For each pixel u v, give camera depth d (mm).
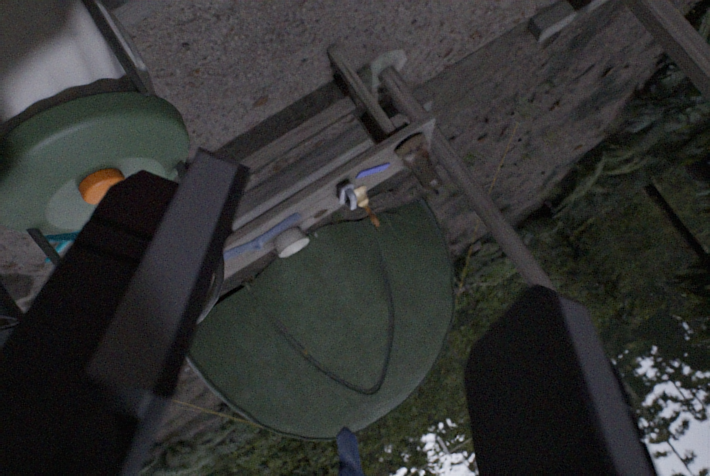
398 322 4575
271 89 2135
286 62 2034
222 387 4180
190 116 1991
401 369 4796
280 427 4356
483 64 3122
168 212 59
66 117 247
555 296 81
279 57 1983
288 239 2138
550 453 69
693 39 2422
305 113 2456
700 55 2405
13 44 257
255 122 2282
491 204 2314
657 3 2466
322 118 2188
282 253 2220
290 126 2483
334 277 4117
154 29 1540
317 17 1905
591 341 77
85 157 258
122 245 59
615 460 62
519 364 81
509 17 2774
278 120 2375
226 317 4113
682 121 5090
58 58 262
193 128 2067
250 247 2080
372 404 4885
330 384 4482
